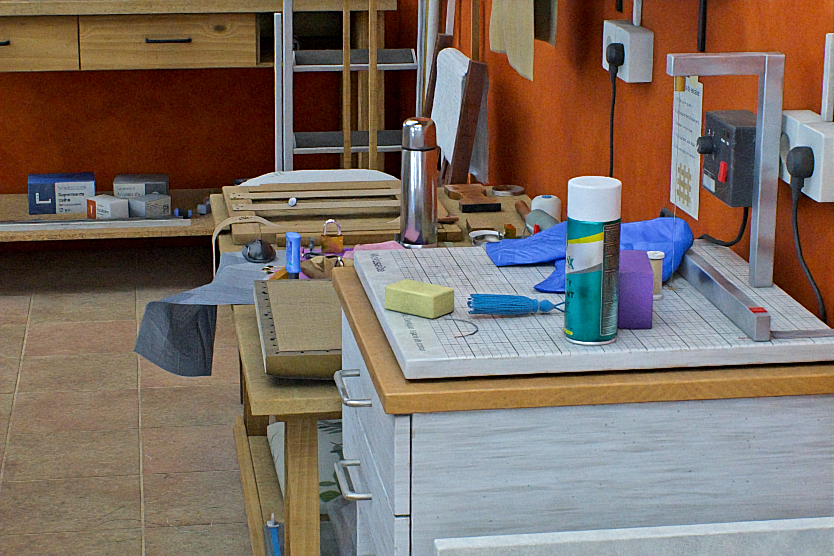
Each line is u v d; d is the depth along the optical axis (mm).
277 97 5254
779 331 2211
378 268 2493
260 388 2731
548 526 2167
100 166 6023
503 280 2438
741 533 1973
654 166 3126
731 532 1972
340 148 5312
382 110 5491
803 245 2437
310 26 5951
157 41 5291
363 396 2398
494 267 2501
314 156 6119
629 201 3293
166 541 3800
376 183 3980
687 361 2161
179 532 3845
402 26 5985
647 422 2152
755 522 1994
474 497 2144
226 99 6028
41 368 4890
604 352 2144
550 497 2158
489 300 2255
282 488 3564
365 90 5468
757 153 2375
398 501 2133
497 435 2128
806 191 2299
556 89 3832
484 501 2147
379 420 2242
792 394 2161
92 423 4482
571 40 3686
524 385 2118
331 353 2718
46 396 4672
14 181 5994
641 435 2155
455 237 3584
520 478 2146
